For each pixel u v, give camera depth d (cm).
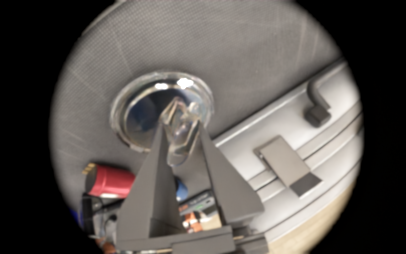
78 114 10.3
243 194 7.0
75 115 10.2
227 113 18.7
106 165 16.1
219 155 8.7
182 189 25.3
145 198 7.3
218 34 10.6
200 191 40.6
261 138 18.8
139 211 6.8
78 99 9.5
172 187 11.2
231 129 20.9
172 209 10.2
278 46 13.8
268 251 5.7
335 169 13.8
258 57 13.9
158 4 7.6
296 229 367.7
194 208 41.2
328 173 13.9
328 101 17.6
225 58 12.5
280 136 17.5
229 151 19.5
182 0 7.9
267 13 10.6
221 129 20.9
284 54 15.0
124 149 15.5
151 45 9.3
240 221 7.2
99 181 13.5
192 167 26.4
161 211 8.0
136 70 10.1
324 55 18.1
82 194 17.6
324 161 14.7
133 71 10.0
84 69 8.3
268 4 10.0
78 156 13.2
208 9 8.9
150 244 5.8
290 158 15.0
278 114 19.5
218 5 8.9
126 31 7.9
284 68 16.7
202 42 10.6
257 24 11.1
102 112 11.2
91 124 11.5
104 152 14.5
